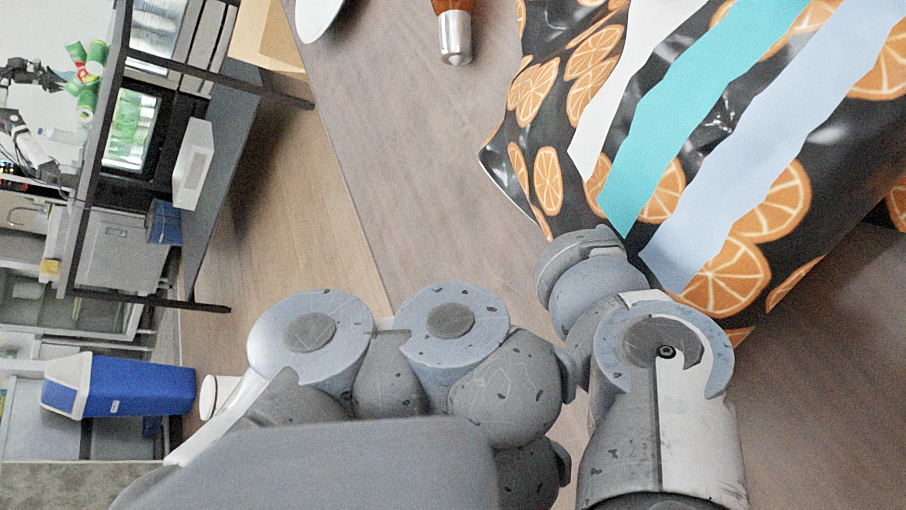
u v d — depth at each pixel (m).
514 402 0.103
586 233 0.150
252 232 3.238
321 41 0.510
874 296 0.143
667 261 0.152
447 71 0.328
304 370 0.106
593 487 0.105
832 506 0.143
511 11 0.287
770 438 0.158
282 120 3.122
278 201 2.952
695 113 0.136
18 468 3.158
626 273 0.139
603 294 0.136
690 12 0.142
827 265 0.153
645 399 0.110
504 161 0.229
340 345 0.109
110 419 3.925
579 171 0.176
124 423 3.951
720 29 0.138
